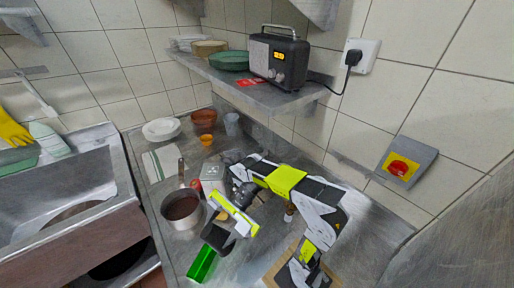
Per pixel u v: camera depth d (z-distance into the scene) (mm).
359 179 716
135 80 1184
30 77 903
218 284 594
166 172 983
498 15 332
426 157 451
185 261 646
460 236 320
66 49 933
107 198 1202
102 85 1092
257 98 556
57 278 816
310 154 887
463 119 421
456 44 385
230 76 727
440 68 418
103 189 1255
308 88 629
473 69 380
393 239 672
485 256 228
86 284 1122
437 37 403
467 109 409
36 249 677
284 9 686
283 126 972
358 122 627
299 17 650
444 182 497
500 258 204
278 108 517
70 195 1145
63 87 992
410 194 582
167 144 1187
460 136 436
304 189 352
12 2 774
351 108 627
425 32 415
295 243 688
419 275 360
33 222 1065
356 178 725
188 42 1015
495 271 198
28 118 911
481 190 373
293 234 727
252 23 853
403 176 510
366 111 591
